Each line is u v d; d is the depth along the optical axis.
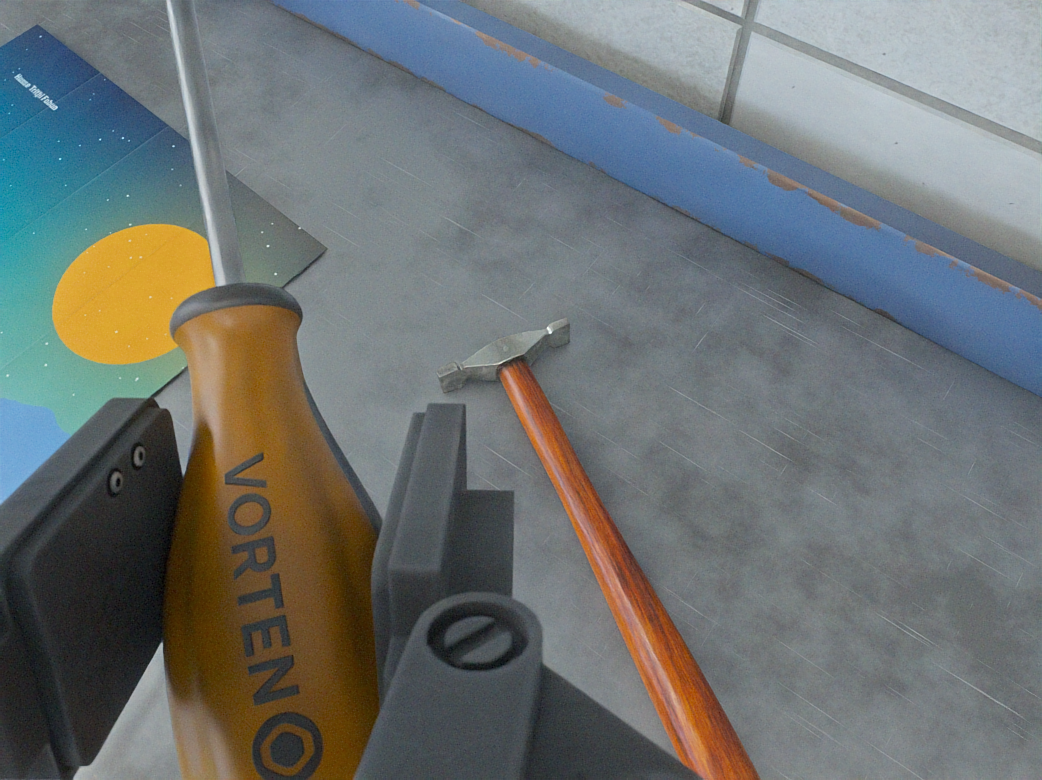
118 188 0.498
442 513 0.090
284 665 0.100
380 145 0.510
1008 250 0.407
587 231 0.473
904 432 0.409
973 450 0.403
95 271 0.470
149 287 0.463
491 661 0.074
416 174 0.498
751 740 0.346
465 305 0.453
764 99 0.429
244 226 0.481
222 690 0.100
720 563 0.382
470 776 0.062
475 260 0.467
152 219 0.486
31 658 0.087
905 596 0.372
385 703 0.069
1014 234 0.398
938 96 0.370
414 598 0.082
